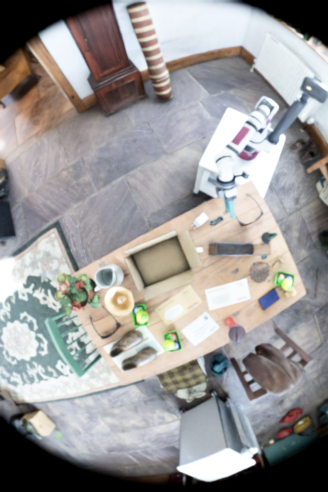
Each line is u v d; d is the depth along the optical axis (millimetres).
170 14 1132
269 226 1138
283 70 1489
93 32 929
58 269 1914
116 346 1066
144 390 1844
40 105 2041
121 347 1054
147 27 1076
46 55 1026
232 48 1835
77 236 1935
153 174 1937
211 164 1230
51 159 1987
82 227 1938
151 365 1122
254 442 1092
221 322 1122
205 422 1410
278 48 1298
